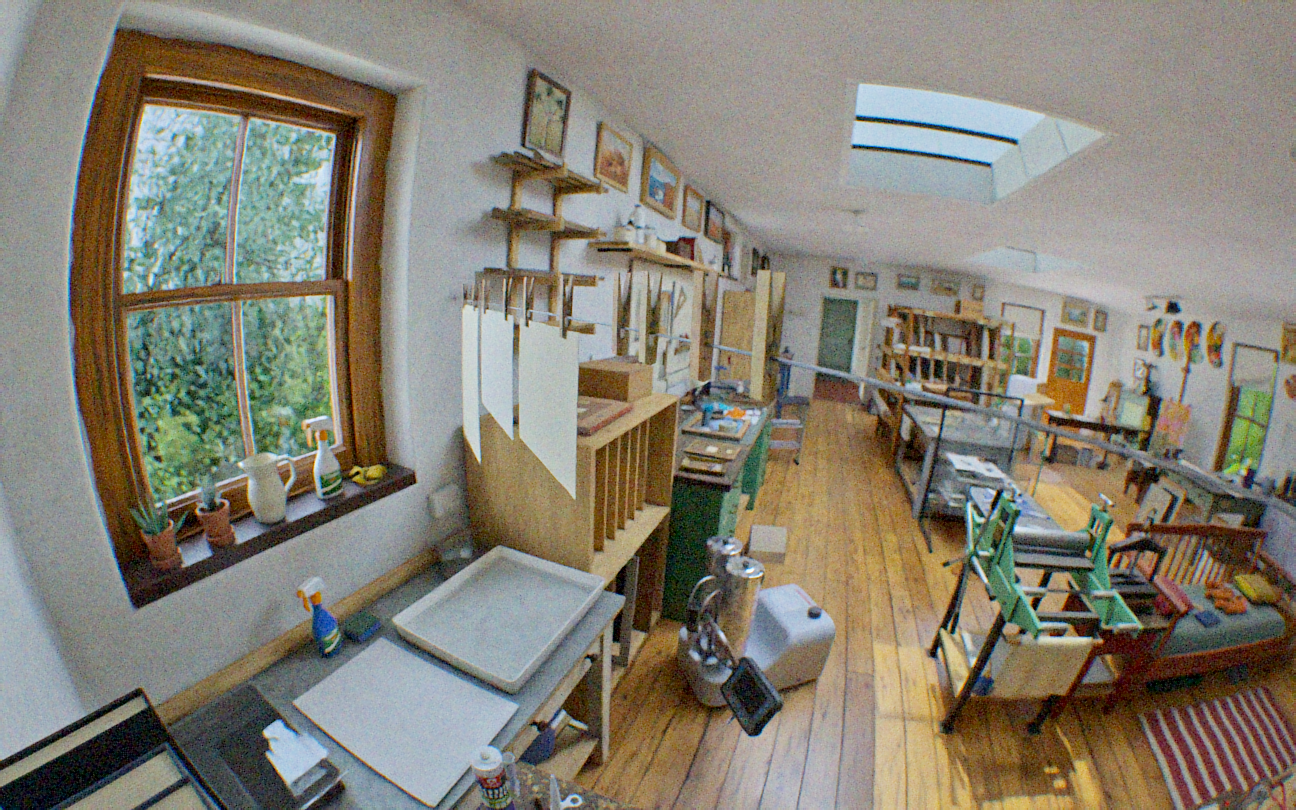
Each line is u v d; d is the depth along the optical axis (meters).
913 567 3.014
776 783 1.420
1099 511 1.428
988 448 3.465
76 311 0.455
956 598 1.991
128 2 0.264
